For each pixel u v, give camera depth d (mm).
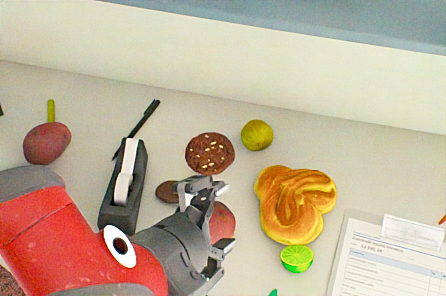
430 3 1075
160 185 1416
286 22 1056
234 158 1459
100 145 1476
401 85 1415
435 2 1076
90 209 1403
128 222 1335
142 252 843
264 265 1351
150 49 1469
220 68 1473
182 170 1450
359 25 1053
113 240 806
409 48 1050
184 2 1070
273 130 1500
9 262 781
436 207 1417
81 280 763
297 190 1382
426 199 1425
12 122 1501
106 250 799
